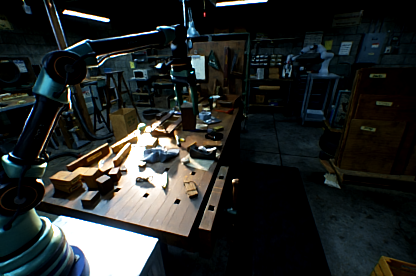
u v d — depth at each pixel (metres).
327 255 1.402
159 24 4.828
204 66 2.278
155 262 0.571
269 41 4.325
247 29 4.348
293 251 1.434
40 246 0.376
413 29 3.600
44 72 0.335
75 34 5.012
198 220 0.727
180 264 1.371
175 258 1.412
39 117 0.344
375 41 3.728
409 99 1.943
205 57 2.268
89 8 5.002
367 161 2.201
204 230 0.637
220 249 1.467
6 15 3.639
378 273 1.171
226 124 1.556
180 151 1.147
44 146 0.378
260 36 4.128
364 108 2.072
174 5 4.623
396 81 1.939
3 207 0.326
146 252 0.540
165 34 0.480
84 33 5.261
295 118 4.246
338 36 3.949
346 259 1.372
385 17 3.609
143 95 5.346
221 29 4.135
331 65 4.198
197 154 1.047
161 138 1.332
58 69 0.335
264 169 2.440
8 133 3.667
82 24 5.180
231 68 2.203
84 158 0.991
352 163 2.251
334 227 1.621
